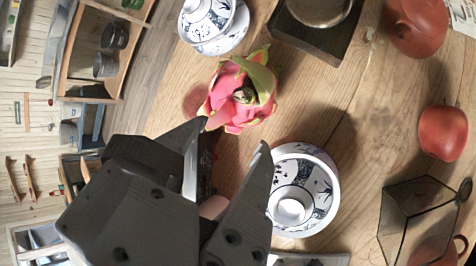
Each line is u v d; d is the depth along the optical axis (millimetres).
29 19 943
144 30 1682
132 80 1779
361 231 119
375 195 117
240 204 50
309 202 117
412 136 92
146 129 370
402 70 100
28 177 1455
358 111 141
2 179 1210
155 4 1591
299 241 170
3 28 742
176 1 1384
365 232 115
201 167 214
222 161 251
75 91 1804
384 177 113
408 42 73
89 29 1545
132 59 1803
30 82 1263
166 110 328
